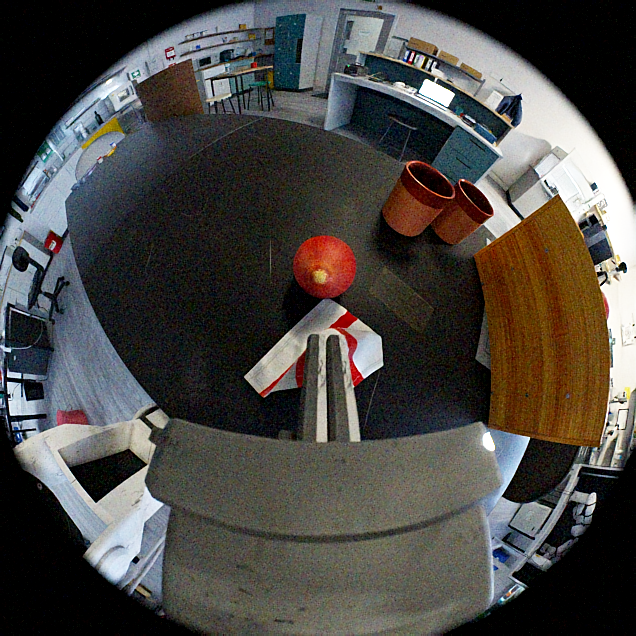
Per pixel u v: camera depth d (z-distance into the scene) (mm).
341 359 82
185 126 320
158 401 189
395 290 257
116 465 114
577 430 61
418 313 254
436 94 646
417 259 273
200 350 212
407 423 222
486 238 318
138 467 147
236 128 316
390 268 263
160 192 252
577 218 859
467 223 226
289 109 1528
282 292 238
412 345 244
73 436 64
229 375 211
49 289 675
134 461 151
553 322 133
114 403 727
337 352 86
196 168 272
